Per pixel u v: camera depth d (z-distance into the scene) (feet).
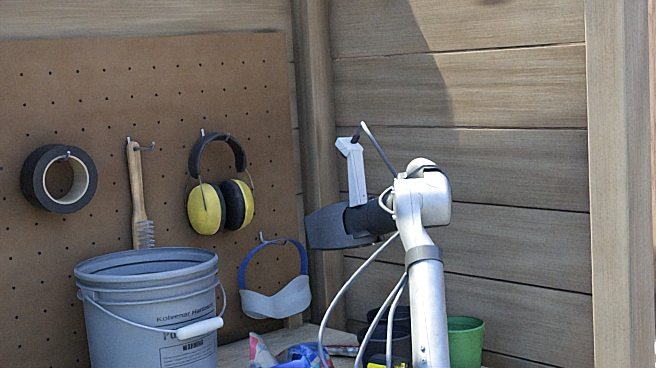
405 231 4.216
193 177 5.908
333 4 6.550
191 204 5.911
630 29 4.786
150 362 5.025
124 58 5.698
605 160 4.926
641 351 5.013
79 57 5.509
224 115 6.191
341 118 6.637
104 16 5.693
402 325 5.511
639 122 4.885
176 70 5.938
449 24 5.812
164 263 5.668
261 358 5.427
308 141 6.654
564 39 5.224
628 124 4.819
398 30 6.131
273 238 6.508
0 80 5.213
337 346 5.970
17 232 5.321
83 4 5.601
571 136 5.269
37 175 5.146
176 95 5.947
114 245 5.720
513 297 5.713
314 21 6.525
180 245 6.023
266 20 6.480
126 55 5.706
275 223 6.512
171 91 5.922
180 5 6.032
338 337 6.393
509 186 5.630
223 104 6.182
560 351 5.508
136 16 5.832
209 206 5.845
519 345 5.726
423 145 6.097
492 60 5.605
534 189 5.499
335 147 6.710
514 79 5.505
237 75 6.242
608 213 4.952
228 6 6.271
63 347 5.538
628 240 4.888
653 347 5.089
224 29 6.260
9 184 5.277
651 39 7.403
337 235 5.581
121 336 5.014
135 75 5.752
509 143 5.590
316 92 6.569
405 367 5.042
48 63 5.388
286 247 6.586
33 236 5.383
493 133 5.668
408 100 6.144
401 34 6.116
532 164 5.487
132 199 5.736
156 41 5.835
